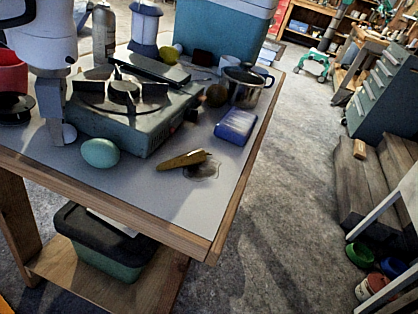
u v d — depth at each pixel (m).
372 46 3.200
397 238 1.691
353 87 3.713
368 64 4.556
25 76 0.592
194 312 1.144
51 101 0.423
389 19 3.872
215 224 0.476
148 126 0.529
